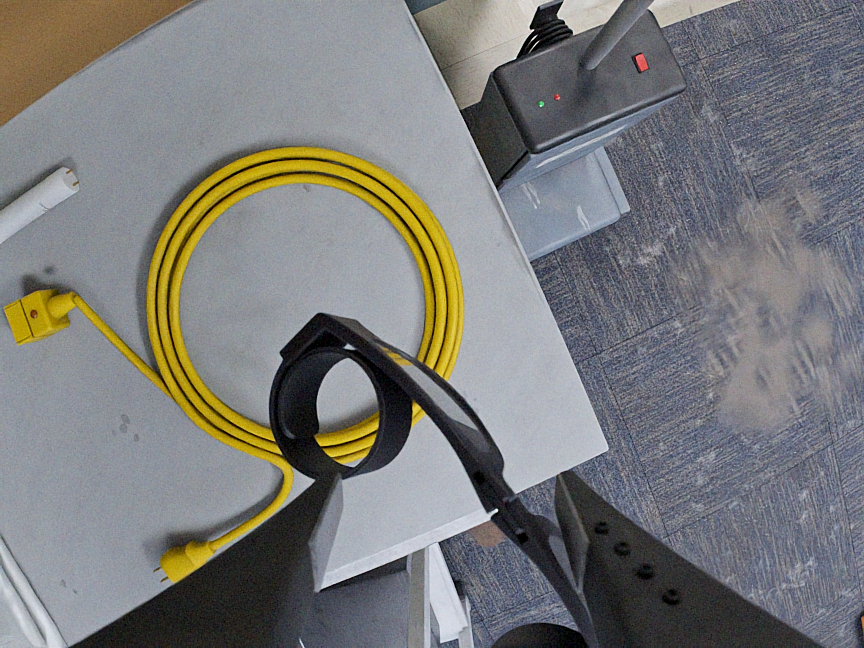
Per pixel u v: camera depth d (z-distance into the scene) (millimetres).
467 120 1338
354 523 500
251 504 497
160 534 502
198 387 465
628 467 1456
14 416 486
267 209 463
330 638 1171
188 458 491
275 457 473
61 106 448
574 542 119
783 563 1505
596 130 736
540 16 730
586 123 701
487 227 466
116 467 493
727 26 1302
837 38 1301
